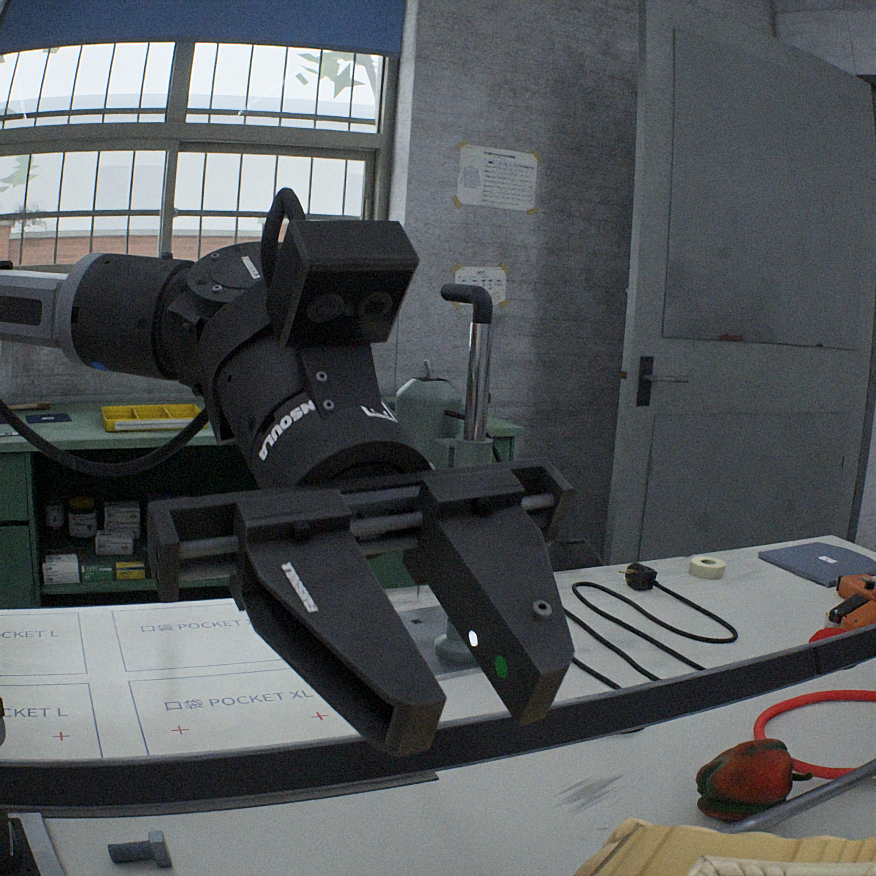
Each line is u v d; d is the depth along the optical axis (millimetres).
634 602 1271
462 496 303
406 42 2846
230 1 2529
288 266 299
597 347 3311
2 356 2458
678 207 2576
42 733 750
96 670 900
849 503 3253
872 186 2985
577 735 564
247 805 727
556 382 3270
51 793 428
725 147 2613
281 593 258
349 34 2723
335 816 729
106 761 453
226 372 354
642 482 2734
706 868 303
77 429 2197
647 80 2440
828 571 1418
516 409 3226
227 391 351
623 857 344
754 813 707
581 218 3168
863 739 865
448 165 2919
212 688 896
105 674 895
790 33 3280
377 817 734
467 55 2853
